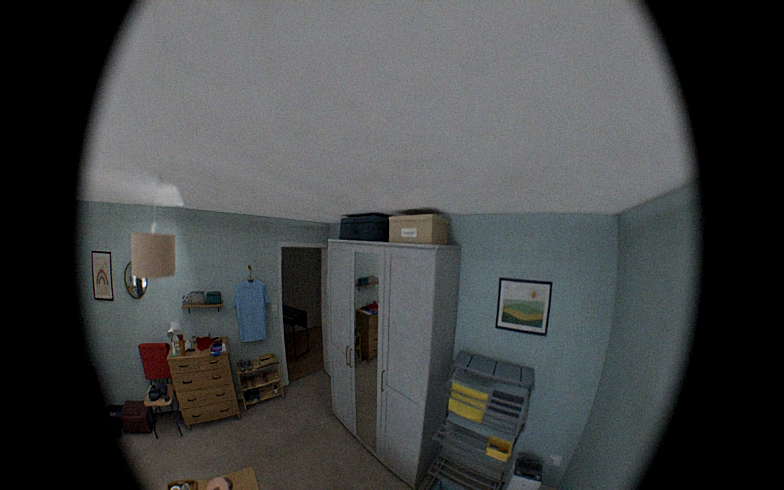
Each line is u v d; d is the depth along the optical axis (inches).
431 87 11.76
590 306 35.16
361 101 13.71
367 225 74.23
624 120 6.05
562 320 41.76
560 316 42.40
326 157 24.43
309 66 9.72
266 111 13.30
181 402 38.51
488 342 59.22
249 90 10.31
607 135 8.81
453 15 6.39
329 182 36.03
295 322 136.48
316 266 200.40
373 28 7.60
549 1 3.66
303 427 74.95
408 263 56.95
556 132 12.35
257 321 86.89
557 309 43.38
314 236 124.21
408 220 62.76
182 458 24.39
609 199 21.75
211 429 47.72
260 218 94.02
